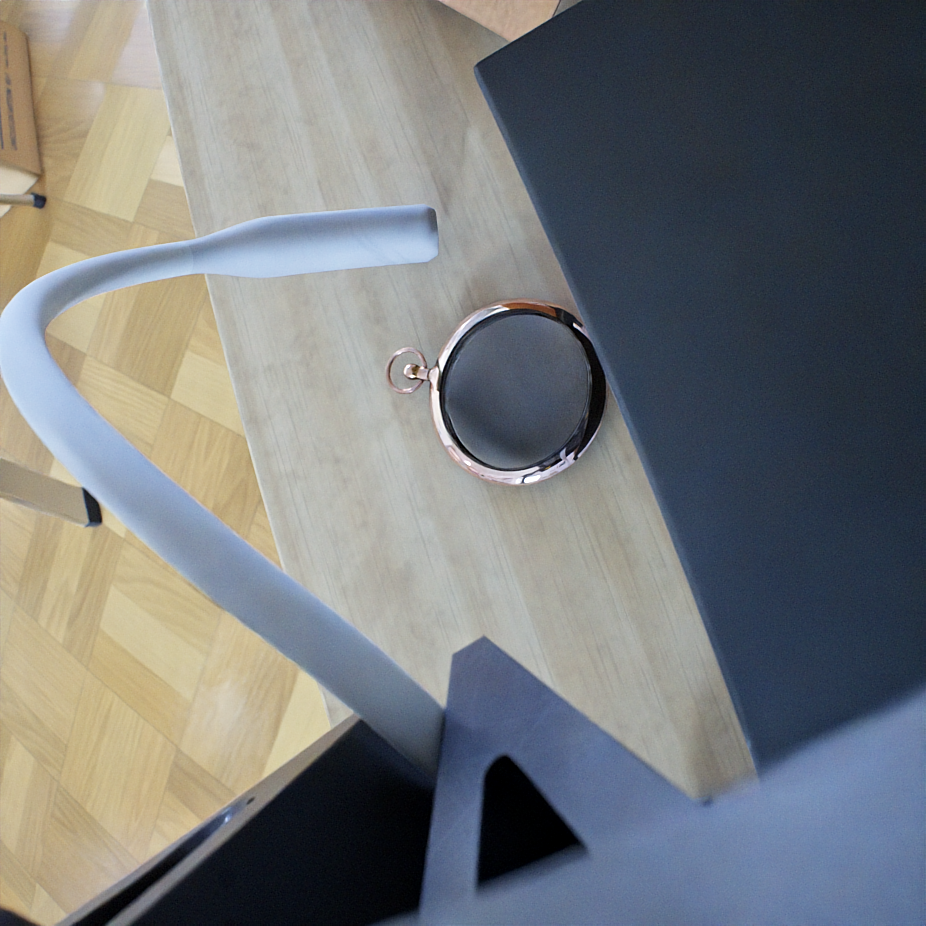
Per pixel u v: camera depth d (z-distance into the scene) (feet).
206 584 0.211
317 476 0.533
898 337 0.280
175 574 3.992
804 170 0.299
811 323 0.296
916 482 0.275
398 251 0.472
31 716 4.526
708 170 0.317
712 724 0.409
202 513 0.215
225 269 0.434
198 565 0.209
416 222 0.465
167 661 3.988
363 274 0.528
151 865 0.195
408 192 0.516
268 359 0.560
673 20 0.327
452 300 0.496
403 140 0.521
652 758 0.421
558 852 0.199
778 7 0.305
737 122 0.312
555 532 0.456
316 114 0.558
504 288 0.480
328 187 0.547
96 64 4.712
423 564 0.493
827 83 0.295
